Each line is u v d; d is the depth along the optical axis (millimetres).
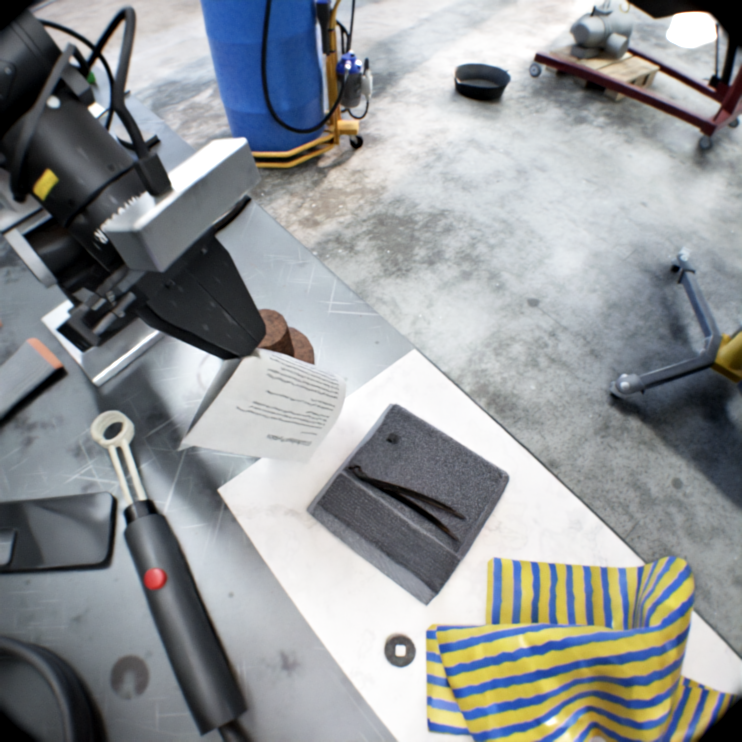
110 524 413
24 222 400
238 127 2066
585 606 372
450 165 2249
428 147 2343
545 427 1447
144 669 353
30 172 206
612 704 277
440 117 2524
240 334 291
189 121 2566
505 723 302
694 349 1609
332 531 408
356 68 1941
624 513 1286
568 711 296
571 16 3684
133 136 177
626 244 1925
